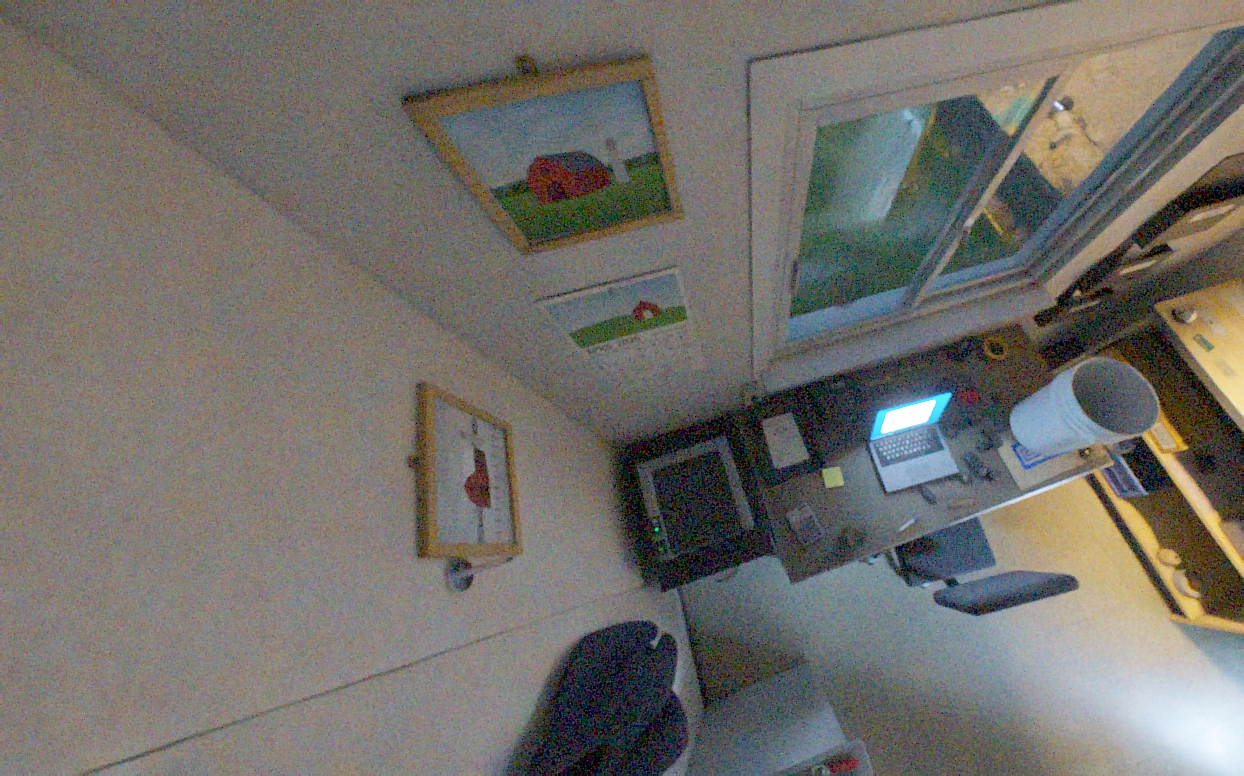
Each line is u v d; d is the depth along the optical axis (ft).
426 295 2.158
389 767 1.363
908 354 5.783
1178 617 6.593
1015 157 2.851
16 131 0.961
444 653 1.719
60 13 1.019
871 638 6.559
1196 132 3.222
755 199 2.270
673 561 4.827
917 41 1.763
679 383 4.177
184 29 1.104
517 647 2.199
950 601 4.496
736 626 6.603
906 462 5.170
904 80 2.029
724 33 1.519
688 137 1.839
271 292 1.448
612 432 4.807
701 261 2.614
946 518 4.959
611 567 3.937
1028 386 5.660
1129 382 4.515
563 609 2.800
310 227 1.665
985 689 6.310
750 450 5.261
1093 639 6.589
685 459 4.692
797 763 3.701
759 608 6.707
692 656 6.157
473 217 1.851
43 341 0.907
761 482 5.103
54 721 0.782
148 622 0.936
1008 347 5.899
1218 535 5.671
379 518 1.605
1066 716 6.188
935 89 2.133
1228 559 6.717
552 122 1.582
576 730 2.007
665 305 2.874
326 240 1.732
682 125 1.780
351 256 1.832
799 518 4.884
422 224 1.804
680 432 5.447
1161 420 5.990
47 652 0.796
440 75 1.364
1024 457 5.250
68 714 0.799
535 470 3.000
